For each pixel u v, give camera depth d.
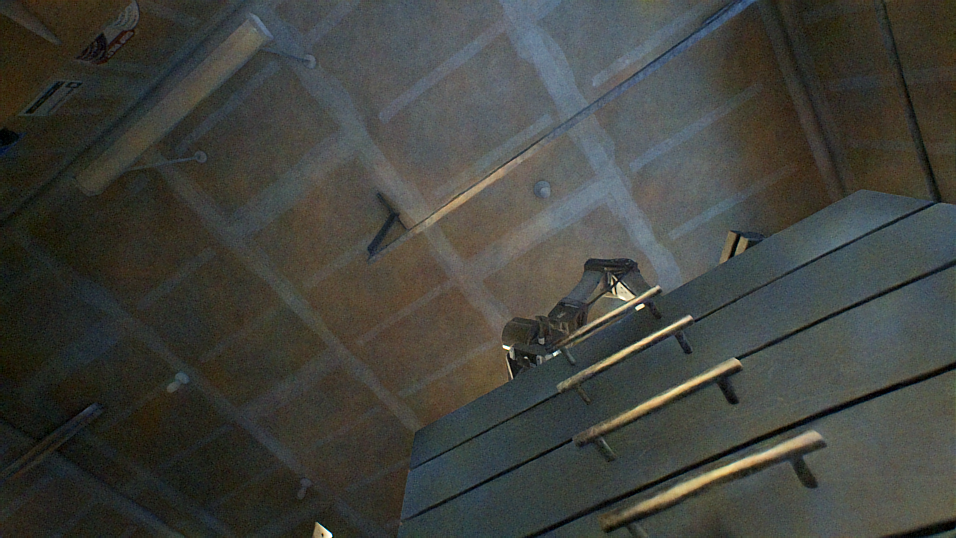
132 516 3.681
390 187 2.617
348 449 3.477
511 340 0.806
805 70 2.286
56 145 2.328
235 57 1.660
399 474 3.580
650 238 2.718
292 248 2.786
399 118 2.457
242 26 1.618
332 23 2.271
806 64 2.257
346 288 2.894
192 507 3.768
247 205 2.676
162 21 1.966
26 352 3.138
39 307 2.990
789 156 2.503
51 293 2.946
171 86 2.410
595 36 2.274
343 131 2.491
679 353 0.435
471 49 2.310
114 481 3.646
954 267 0.344
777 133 2.454
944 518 0.239
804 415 0.316
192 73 1.686
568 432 0.440
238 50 1.648
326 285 2.888
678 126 2.447
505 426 0.508
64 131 2.256
